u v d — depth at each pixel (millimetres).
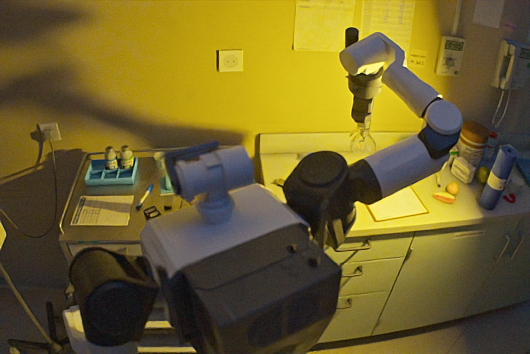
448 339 1953
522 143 1803
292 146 1661
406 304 1733
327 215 640
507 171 1324
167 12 1275
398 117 1654
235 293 539
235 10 1305
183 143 1613
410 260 1522
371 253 1458
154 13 1270
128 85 1424
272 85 1504
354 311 1699
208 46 1376
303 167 729
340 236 757
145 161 1564
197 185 605
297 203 722
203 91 1484
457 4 1337
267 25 1354
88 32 1268
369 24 1384
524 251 1646
